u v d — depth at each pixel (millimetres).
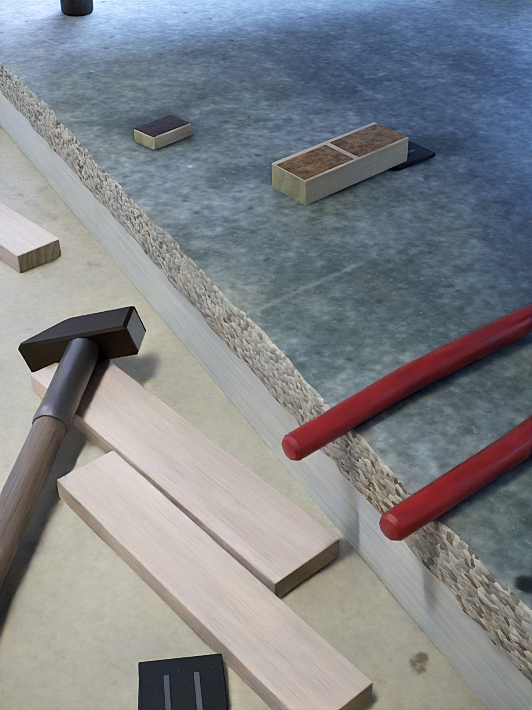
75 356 551
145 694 407
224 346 553
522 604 366
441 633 426
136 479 500
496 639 382
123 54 820
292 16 901
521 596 368
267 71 791
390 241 577
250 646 419
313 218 599
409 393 456
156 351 608
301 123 711
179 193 623
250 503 487
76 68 794
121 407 545
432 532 403
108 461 511
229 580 448
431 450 433
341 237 581
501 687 395
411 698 414
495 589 375
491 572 378
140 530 472
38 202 760
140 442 522
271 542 467
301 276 546
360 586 461
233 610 435
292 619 431
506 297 530
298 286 538
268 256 563
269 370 501
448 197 622
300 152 630
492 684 400
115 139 687
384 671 424
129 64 802
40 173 800
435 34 864
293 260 559
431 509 390
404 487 414
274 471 523
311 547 464
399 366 481
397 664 427
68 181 733
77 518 495
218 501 488
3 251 682
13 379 584
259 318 513
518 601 367
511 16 905
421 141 688
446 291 535
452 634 418
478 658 404
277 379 496
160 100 743
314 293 532
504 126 709
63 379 536
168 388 579
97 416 539
